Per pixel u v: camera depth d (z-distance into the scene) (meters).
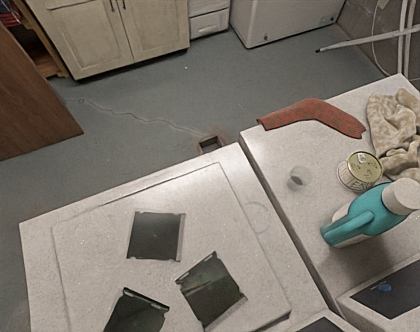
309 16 2.263
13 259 1.582
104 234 0.728
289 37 2.415
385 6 2.053
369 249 0.752
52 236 0.746
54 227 0.732
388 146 0.823
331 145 0.890
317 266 0.730
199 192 0.783
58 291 0.689
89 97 2.085
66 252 0.706
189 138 1.955
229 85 2.171
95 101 2.071
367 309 0.605
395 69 2.142
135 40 1.945
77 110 2.032
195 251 0.714
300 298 0.696
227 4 2.155
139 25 1.864
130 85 2.144
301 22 2.286
